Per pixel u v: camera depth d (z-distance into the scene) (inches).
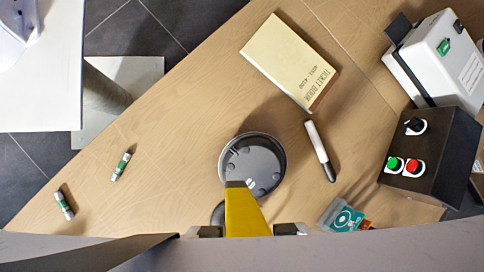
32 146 49.67
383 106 22.25
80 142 51.15
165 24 56.16
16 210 48.23
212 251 2.37
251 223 4.52
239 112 19.79
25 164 49.18
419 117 20.20
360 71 21.99
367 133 21.78
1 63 15.31
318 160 20.79
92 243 2.60
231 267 2.02
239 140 17.72
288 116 20.52
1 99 15.88
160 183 18.43
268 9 20.71
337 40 21.74
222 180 18.31
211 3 58.36
